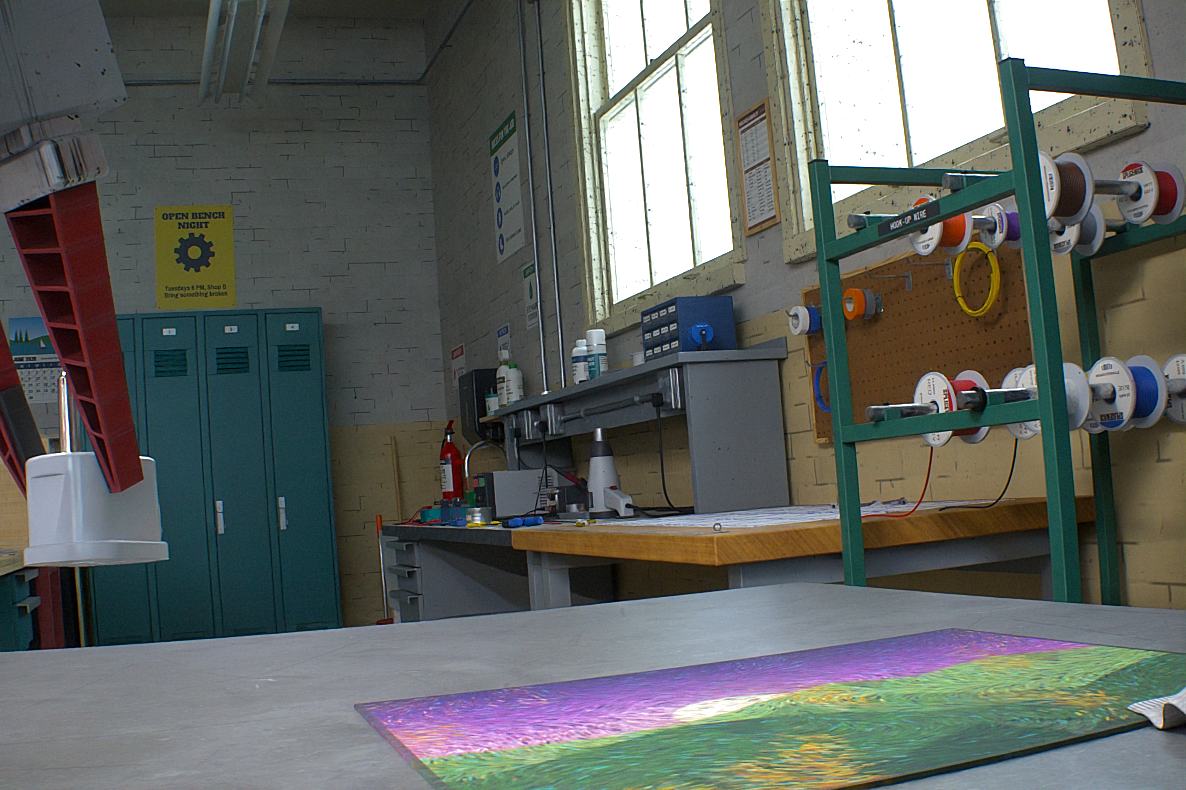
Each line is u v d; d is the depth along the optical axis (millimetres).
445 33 6800
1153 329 2065
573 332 4968
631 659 929
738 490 3261
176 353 6260
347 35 7154
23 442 329
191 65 6853
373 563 6918
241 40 5505
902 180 2051
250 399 6355
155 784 576
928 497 2739
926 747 539
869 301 2794
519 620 1273
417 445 7061
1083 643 777
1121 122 2057
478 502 4445
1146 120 2034
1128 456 2137
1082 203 1679
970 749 526
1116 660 700
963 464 2612
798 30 3248
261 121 6952
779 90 3262
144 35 6782
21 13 287
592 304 4747
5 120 279
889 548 2084
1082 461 2255
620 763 565
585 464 4904
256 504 6314
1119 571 2165
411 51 7266
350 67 7143
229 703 825
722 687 754
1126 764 474
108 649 1193
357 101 7137
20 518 4006
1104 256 2173
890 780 492
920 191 2650
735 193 3534
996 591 2515
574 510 4025
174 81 6756
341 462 6918
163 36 6816
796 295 3267
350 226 7058
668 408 3329
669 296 3962
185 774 598
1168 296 2026
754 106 3400
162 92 6789
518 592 4465
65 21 299
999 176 1560
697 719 658
